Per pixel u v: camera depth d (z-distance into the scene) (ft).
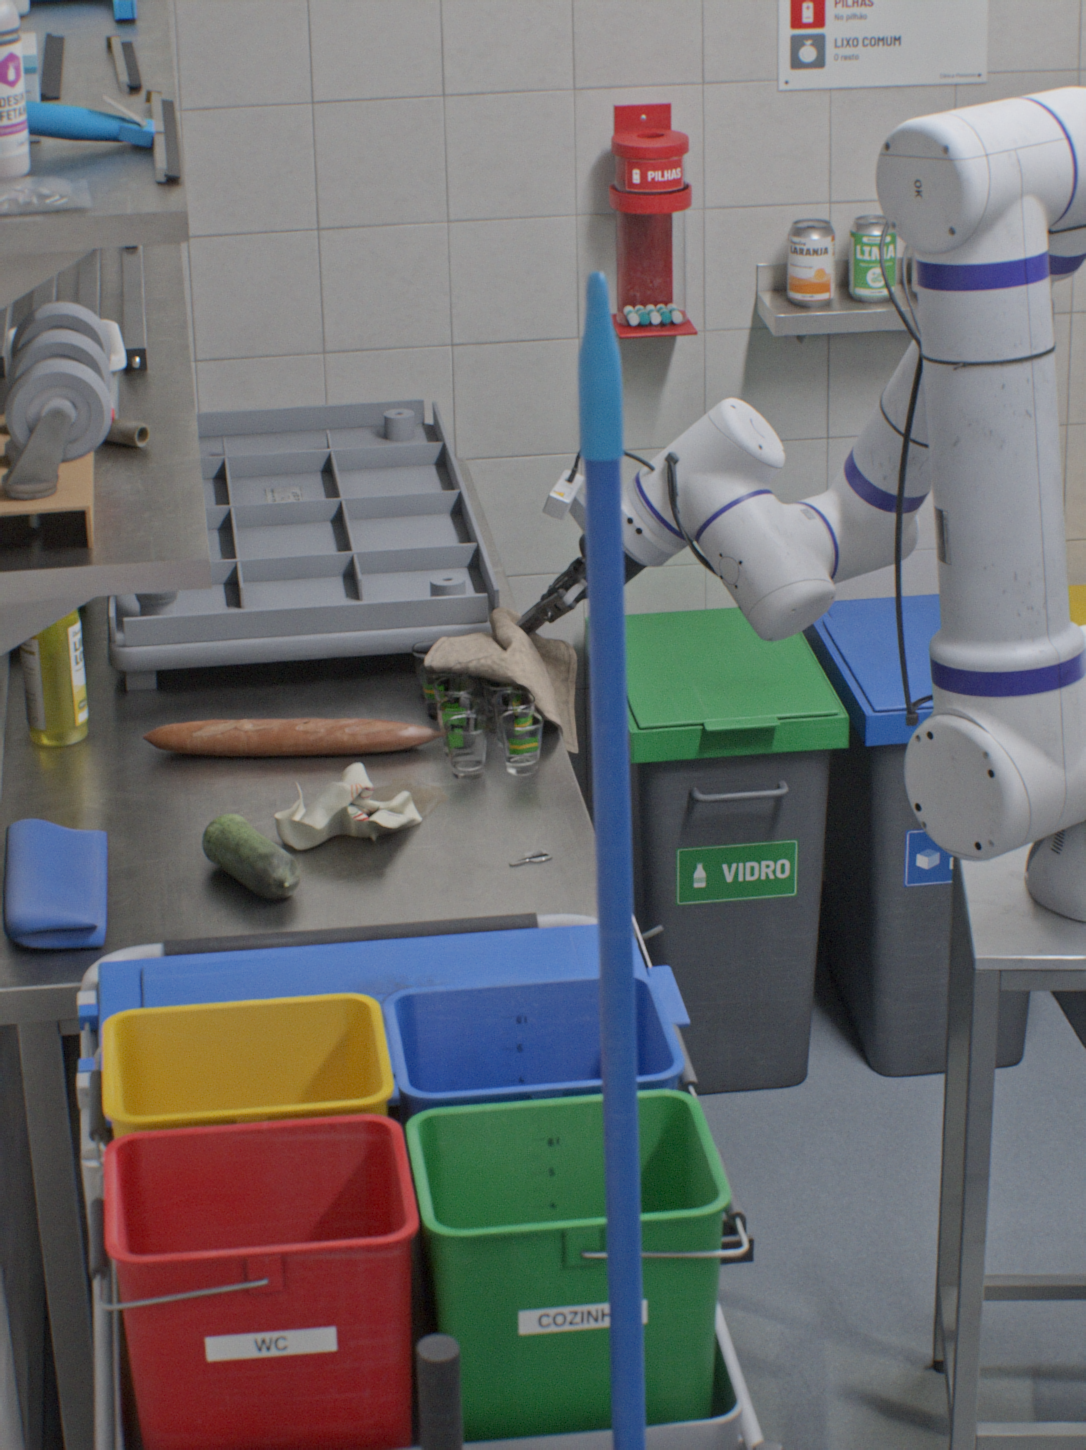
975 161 9.667
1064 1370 12.575
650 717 13.863
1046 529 10.147
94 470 10.285
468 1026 8.158
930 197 9.785
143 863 10.644
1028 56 14.348
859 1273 13.281
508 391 14.673
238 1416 7.194
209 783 11.237
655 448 14.880
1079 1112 14.459
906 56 14.267
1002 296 9.871
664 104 14.210
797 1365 12.670
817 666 14.432
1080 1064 14.870
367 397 14.595
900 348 14.837
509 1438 7.322
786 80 14.240
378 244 14.312
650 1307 7.209
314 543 12.897
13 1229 11.126
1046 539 10.155
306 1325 7.107
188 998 8.882
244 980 8.976
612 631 6.160
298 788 10.844
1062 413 15.072
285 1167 7.535
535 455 14.816
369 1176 7.571
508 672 11.481
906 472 11.127
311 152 14.103
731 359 14.751
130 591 9.502
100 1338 7.901
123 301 11.876
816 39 14.183
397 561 12.545
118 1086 7.903
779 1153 14.202
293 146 14.081
